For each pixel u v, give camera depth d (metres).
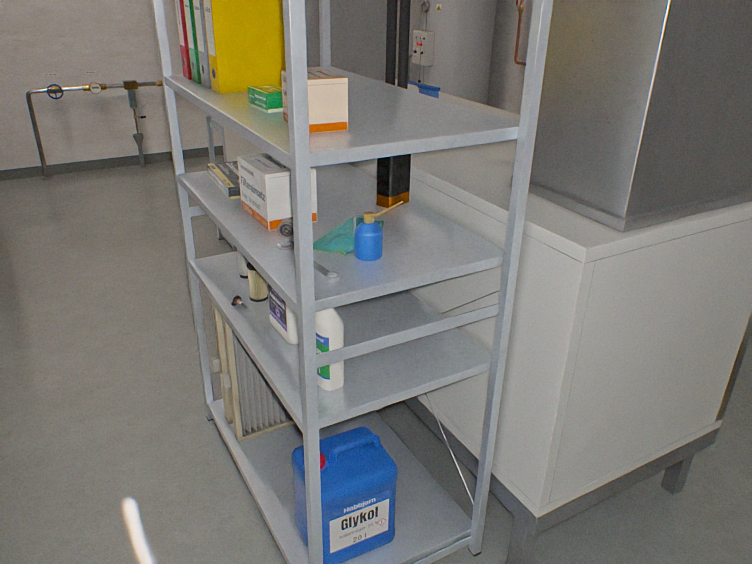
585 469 1.945
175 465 2.579
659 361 1.902
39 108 5.769
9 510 2.353
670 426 2.116
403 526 2.194
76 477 2.510
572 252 1.552
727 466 2.633
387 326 2.045
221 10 1.786
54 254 4.410
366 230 1.630
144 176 6.054
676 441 2.186
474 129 1.516
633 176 1.566
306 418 1.555
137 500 2.408
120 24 5.819
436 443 2.728
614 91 1.559
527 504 1.946
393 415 2.893
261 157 1.918
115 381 3.088
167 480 2.504
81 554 2.184
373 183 2.259
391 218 1.947
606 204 1.655
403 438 2.753
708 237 1.757
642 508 2.418
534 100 1.501
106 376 3.124
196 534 2.270
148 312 3.703
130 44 5.927
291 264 1.634
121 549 2.206
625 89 1.529
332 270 1.607
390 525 2.089
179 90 2.001
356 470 1.969
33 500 2.399
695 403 2.139
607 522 2.353
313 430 1.580
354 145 1.360
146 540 2.242
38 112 5.778
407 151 1.418
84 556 2.177
